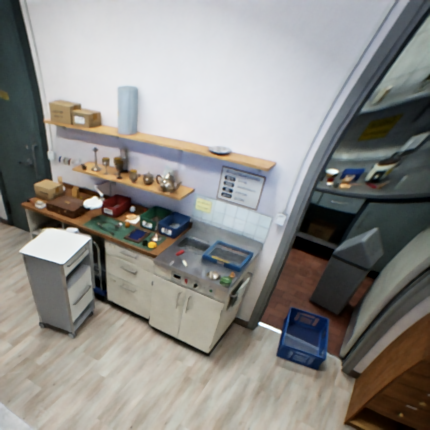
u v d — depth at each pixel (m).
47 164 3.470
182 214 2.868
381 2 1.781
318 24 1.854
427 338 1.983
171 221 2.928
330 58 1.864
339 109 1.901
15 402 2.655
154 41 2.225
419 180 3.623
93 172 2.906
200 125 2.320
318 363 2.854
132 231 2.816
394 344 2.368
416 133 3.621
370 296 2.930
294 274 3.914
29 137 3.369
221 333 2.981
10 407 2.623
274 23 1.915
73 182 3.432
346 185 3.585
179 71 2.209
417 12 1.760
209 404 2.660
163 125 2.479
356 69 1.844
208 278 2.398
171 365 2.933
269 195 2.354
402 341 2.270
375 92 3.603
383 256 3.691
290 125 2.025
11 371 2.869
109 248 2.903
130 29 2.284
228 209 2.615
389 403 2.164
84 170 2.942
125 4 2.257
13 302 3.499
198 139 2.395
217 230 2.776
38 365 2.918
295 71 1.926
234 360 2.980
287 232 2.442
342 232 4.210
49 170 3.511
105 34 2.390
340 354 2.992
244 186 2.414
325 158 2.021
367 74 1.832
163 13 2.152
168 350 3.056
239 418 2.576
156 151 2.662
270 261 2.689
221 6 2.000
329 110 1.918
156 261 2.558
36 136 3.304
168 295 2.737
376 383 2.285
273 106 2.024
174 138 2.498
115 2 2.289
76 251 2.581
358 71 1.843
